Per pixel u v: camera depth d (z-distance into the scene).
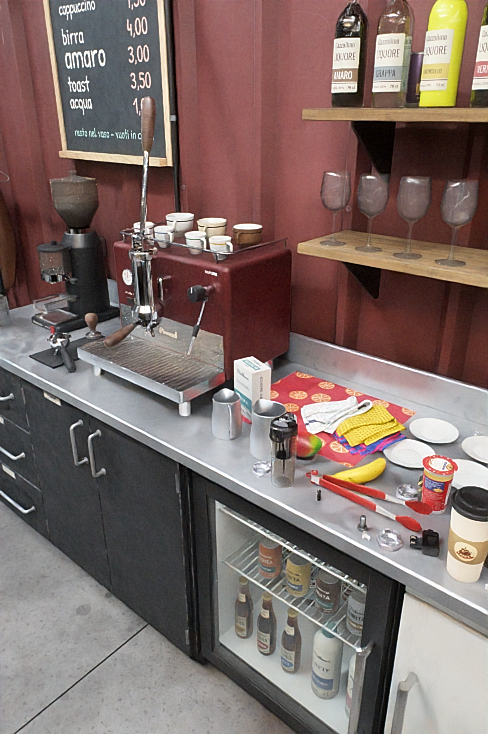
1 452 2.312
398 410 1.610
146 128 1.473
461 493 0.994
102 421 1.686
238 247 1.711
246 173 1.871
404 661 1.196
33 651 1.938
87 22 2.054
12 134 2.716
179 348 1.734
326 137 1.640
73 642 1.969
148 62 1.922
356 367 1.750
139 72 1.964
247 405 1.546
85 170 2.423
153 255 1.566
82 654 1.926
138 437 1.533
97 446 1.756
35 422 2.001
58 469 2.000
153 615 1.871
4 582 2.219
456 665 1.107
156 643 1.964
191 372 1.636
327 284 1.800
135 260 1.562
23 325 2.249
